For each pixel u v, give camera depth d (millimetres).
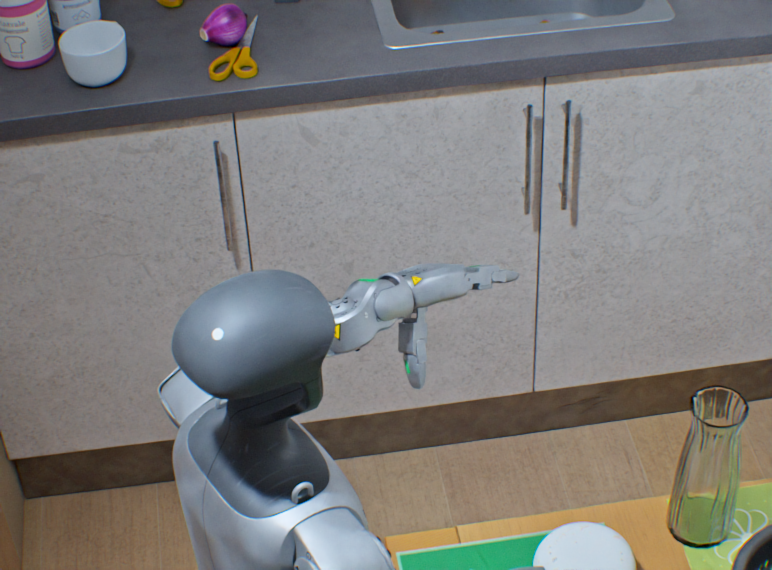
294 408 1358
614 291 2697
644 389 2930
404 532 2785
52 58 2386
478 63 2320
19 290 2496
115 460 2842
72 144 2325
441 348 2724
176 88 2300
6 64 2369
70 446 2748
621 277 2677
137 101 2277
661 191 2562
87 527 2820
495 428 2938
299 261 2545
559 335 2747
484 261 2606
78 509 2855
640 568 1742
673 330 2783
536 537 1784
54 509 2857
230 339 1260
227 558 1408
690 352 2828
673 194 2570
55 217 2411
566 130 2404
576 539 1698
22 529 2810
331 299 2610
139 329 2590
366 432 2891
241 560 1377
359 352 2701
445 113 2393
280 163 2409
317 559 1318
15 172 2342
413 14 2735
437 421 2901
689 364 2849
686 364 2847
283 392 1387
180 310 2576
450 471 2896
